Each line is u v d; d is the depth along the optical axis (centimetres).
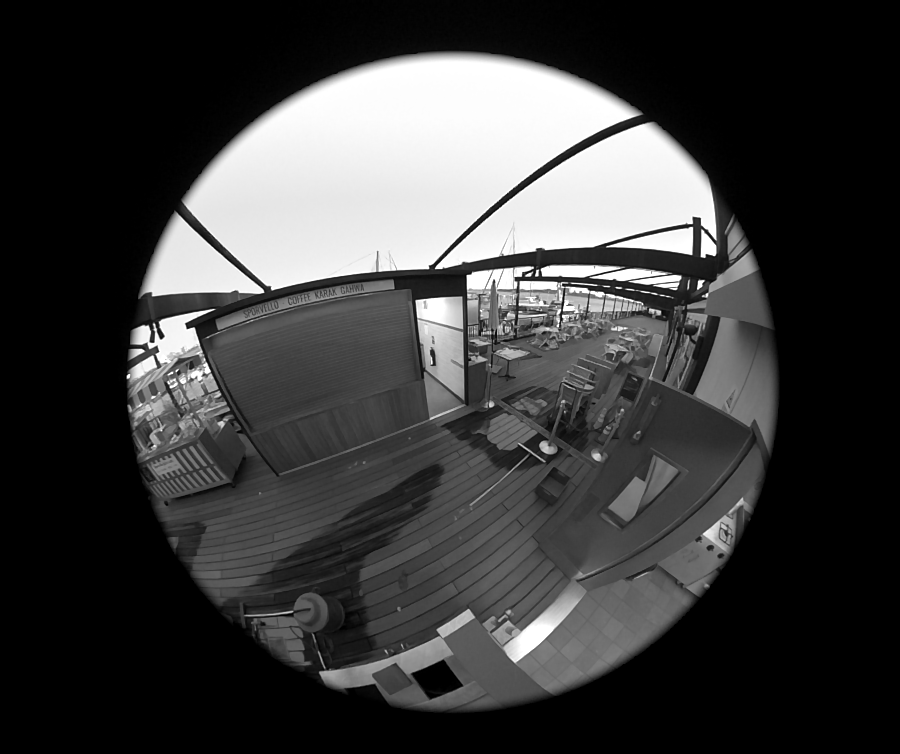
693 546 55.9
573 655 48.4
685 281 406.1
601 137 78.9
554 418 321.4
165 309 47.7
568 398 296.9
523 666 51.9
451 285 274.9
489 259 305.5
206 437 151.0
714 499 30.1
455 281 275.5
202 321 103.9
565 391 292.0
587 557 96.3
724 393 48.0
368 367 260.5
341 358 233.2
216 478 157.4
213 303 120.9
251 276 220.0
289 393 207.8
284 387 201.4
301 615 59.5
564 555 119.2
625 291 664.1
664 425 52.9
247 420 181.0
